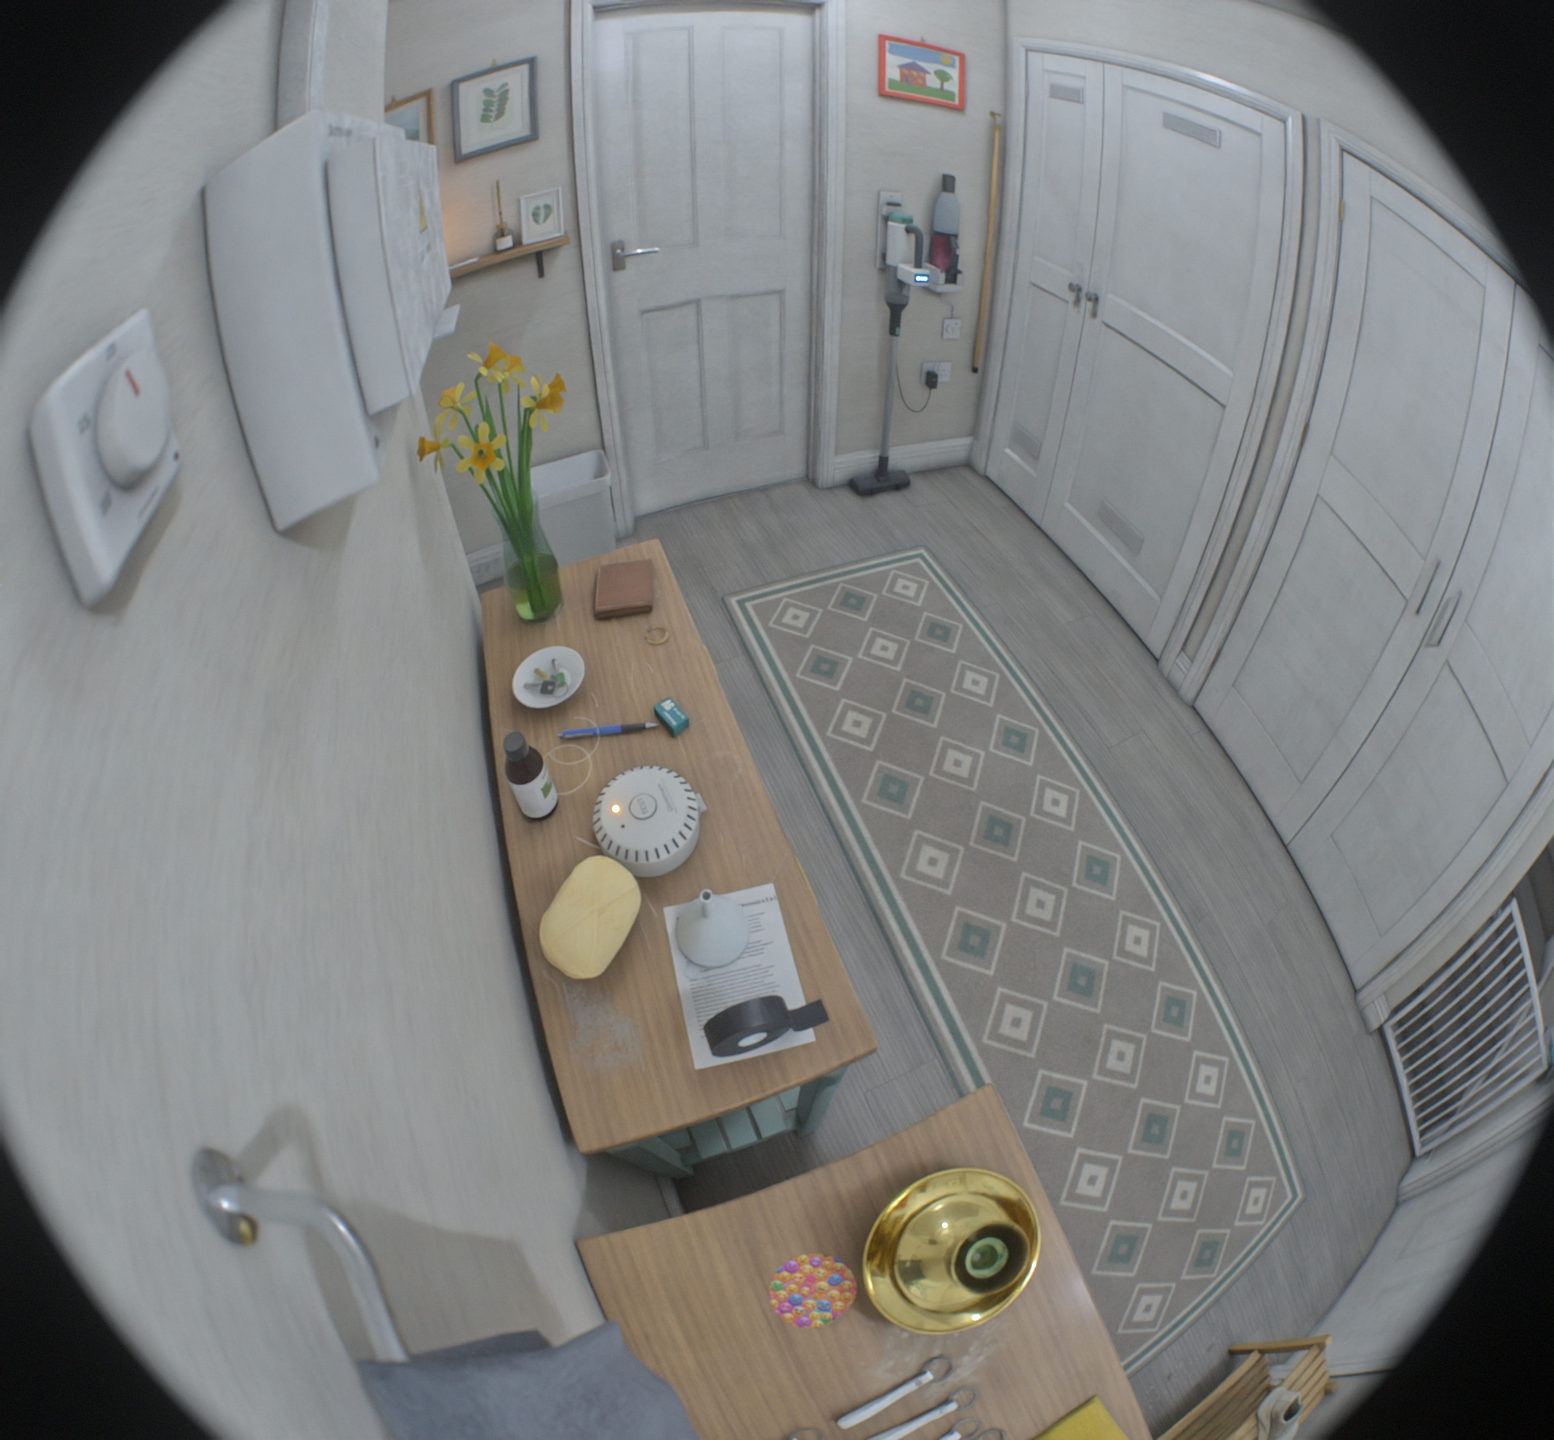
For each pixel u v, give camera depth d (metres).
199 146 0.081
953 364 2.385
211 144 0.092
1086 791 1.711
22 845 0.053
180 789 0.165
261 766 0.246
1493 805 0.614
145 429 0.105
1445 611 0.758
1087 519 2.191
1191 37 0.546
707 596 2.199
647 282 1.831
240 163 0.117
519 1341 0.172
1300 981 1.273
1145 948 1.414
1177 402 1.561
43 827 0.067
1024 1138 1.163
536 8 0.838
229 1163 0.108
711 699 0.904
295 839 0.268
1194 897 1.490
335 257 0.215
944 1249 0.406
